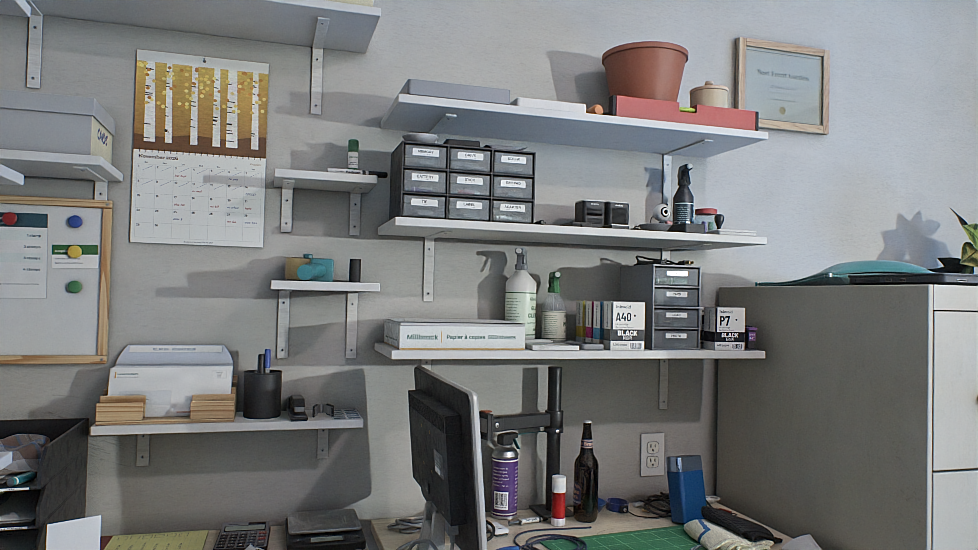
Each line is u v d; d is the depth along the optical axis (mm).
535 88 1886
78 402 1565
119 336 1591
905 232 2232
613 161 1947
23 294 1531
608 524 1726
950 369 1382
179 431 1484
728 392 1956
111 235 1582
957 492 1382
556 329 1796
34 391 1541
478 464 1194
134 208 1599
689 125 1719
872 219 2196
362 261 1748
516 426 1734
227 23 1583
